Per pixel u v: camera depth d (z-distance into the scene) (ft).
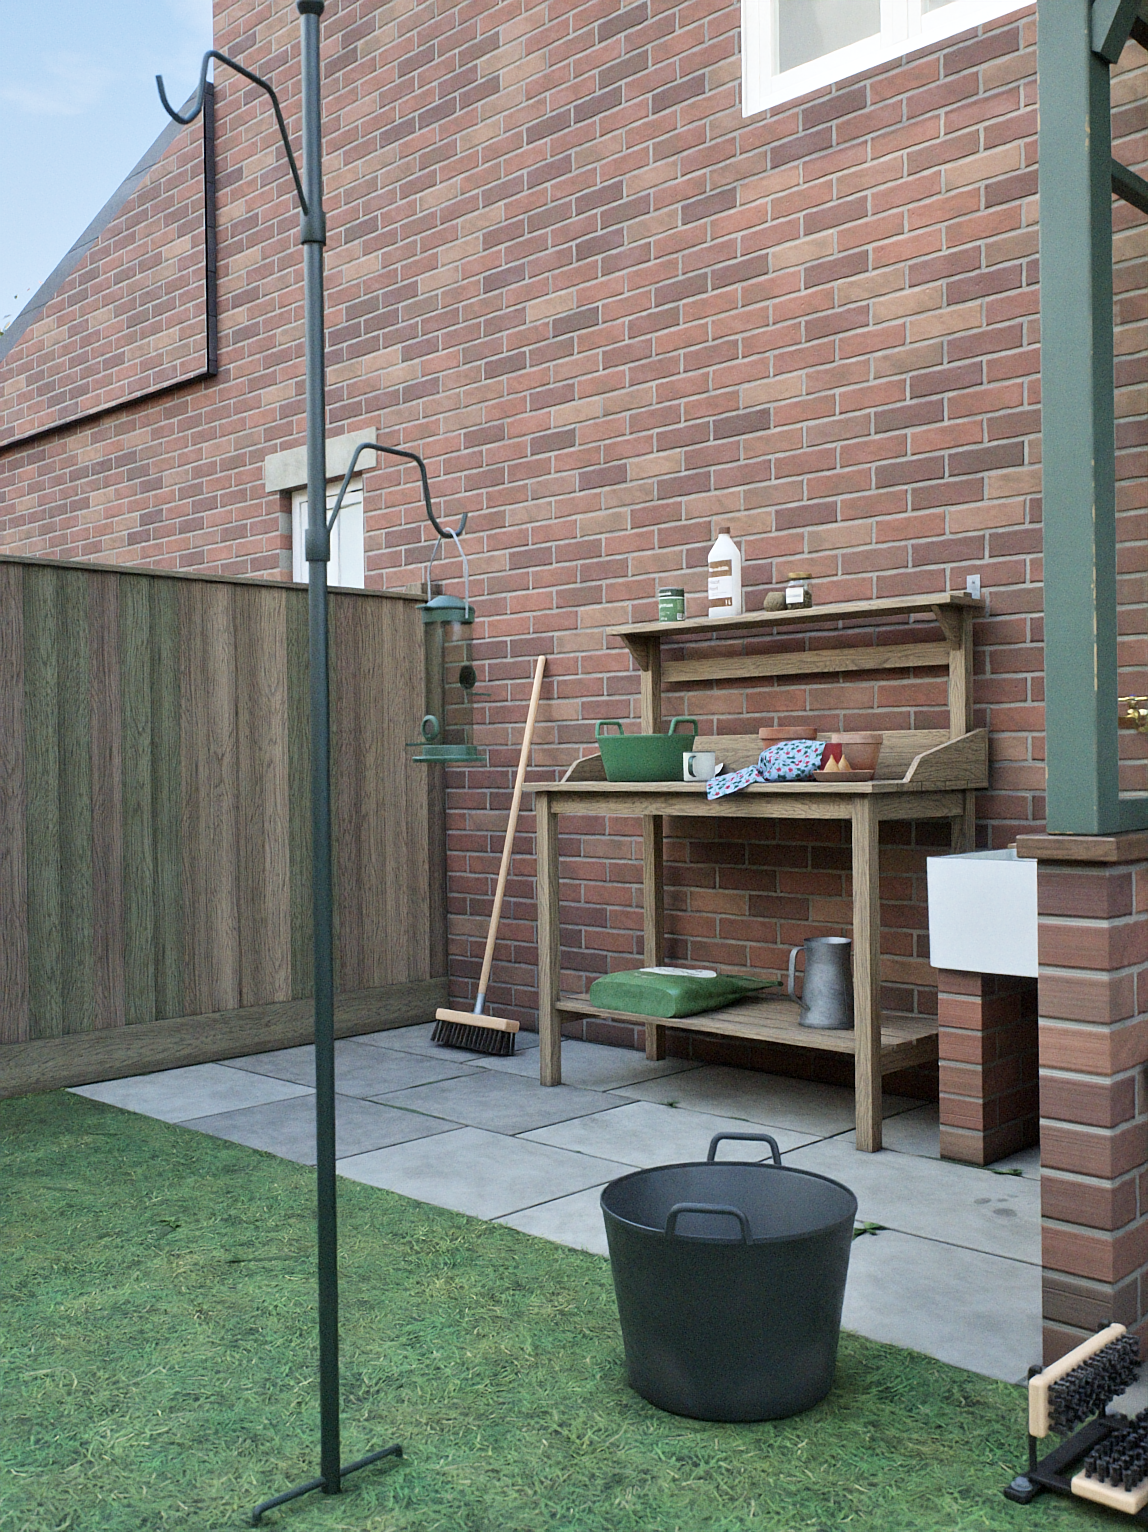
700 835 14.474
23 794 13.420
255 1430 6.569
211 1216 9.706
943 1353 7.317
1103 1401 6.108
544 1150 11.244
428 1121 12.202
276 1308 8.044
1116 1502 5.637
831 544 13.361
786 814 11.601
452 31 16.902
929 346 12.636
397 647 16.641
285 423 19.301
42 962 13.558
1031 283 11.976
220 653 14.962
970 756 11.964
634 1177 7.476
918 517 12.731
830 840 13.407
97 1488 6.059
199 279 20.402
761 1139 7.624
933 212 12.594
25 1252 9.032
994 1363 7.188
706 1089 13.257
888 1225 9.327
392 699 16.593
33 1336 7.693
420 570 17.415
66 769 13.749
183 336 20.711
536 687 15.842
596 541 15.409
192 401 20.882
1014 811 12.136
